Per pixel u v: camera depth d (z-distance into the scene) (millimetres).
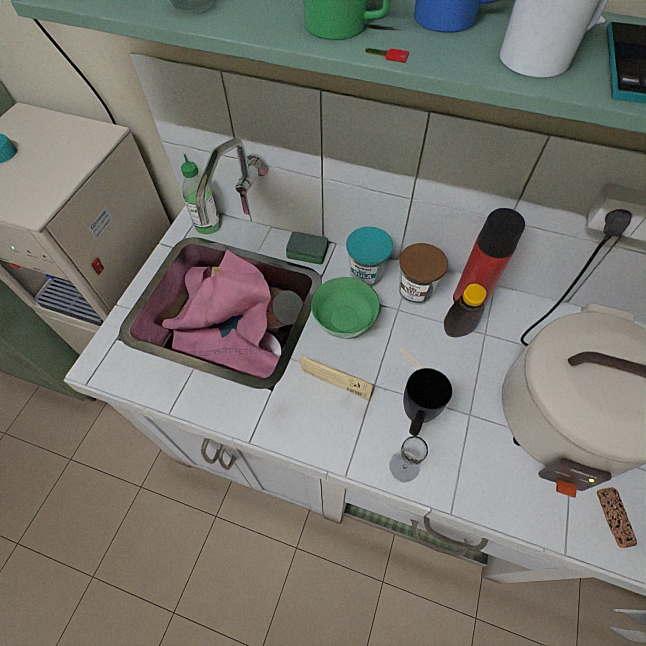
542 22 468
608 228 775
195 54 846
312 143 913
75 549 1517
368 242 1003
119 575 1476
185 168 1018
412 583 1454
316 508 1429
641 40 535
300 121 879
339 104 821
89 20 607
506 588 1444
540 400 719
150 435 1340
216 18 591
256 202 1118
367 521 1496
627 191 761
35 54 976
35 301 1224
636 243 852
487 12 591
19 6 626
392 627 1394
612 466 707
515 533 799
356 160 911
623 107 484
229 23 584
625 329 769
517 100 507
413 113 787
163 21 589
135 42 868
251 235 1167
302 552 1504
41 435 1720
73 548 1518
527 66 506
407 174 897
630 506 819
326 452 876
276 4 609
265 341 1173
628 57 517
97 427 1734
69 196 913
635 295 957
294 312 1073
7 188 921
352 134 864
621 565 771
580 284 984
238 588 1453
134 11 604
